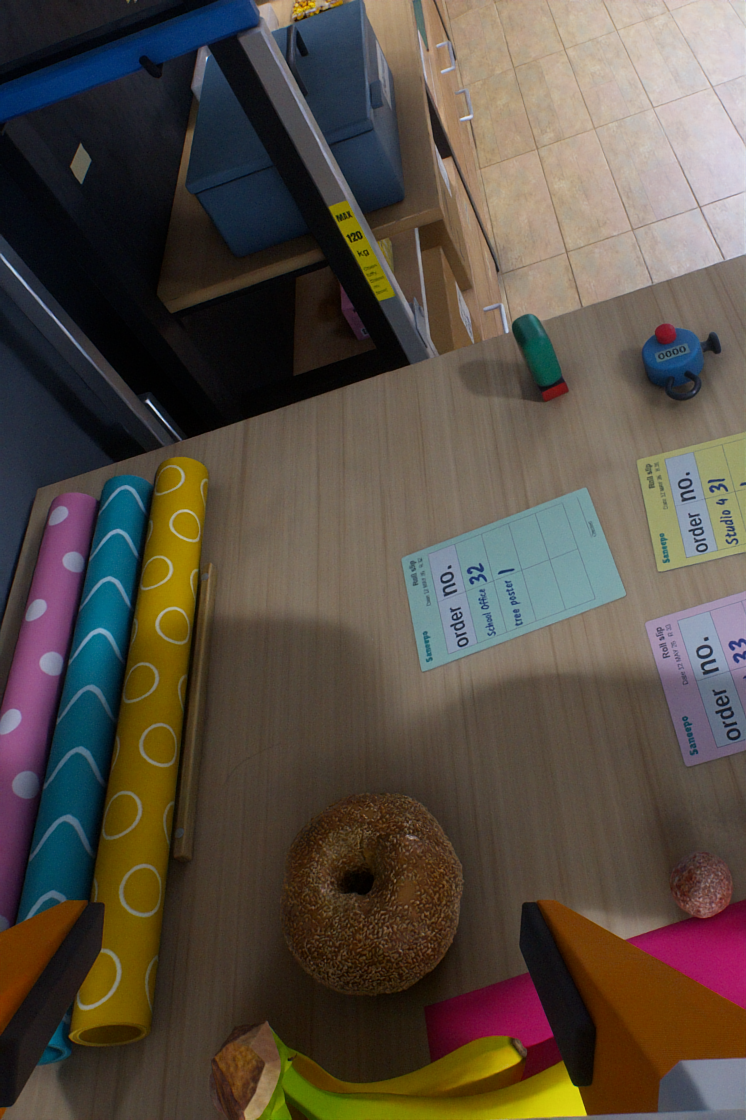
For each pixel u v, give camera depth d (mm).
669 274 2296
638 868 557
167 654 711
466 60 3266
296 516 813
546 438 788
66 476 1026
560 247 2480
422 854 546
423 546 753
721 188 2444
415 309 1025
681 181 2509
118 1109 555
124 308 1020
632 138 2696
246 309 1366
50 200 925
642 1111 83
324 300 1476
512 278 2456
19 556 915
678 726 603
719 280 847
